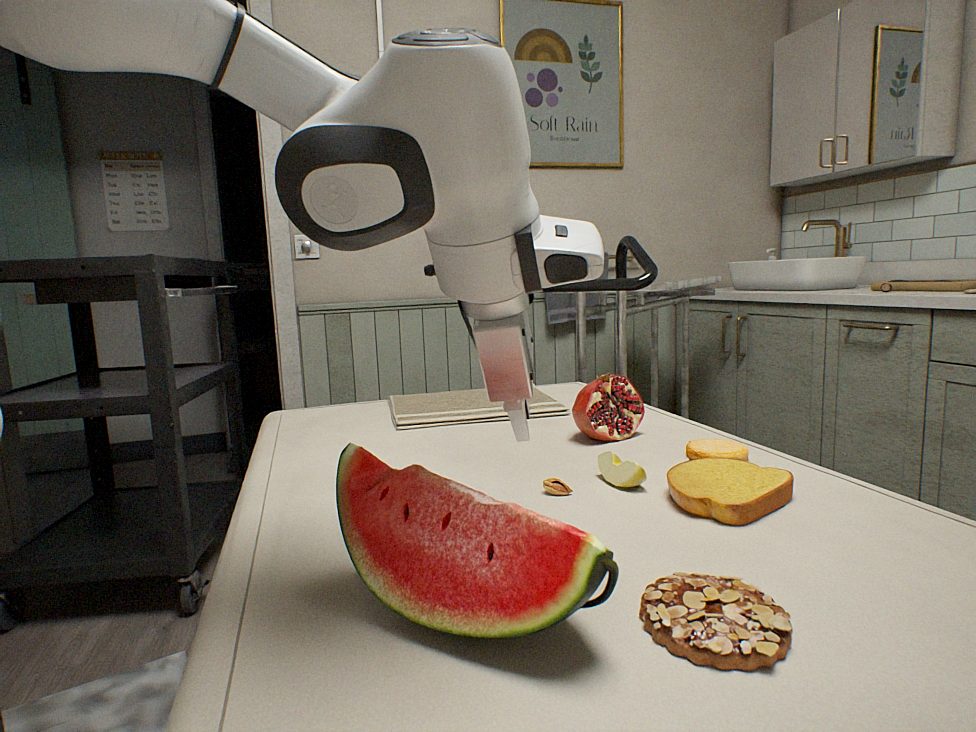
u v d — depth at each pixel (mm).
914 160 2029
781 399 2044
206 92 3168
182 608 1682
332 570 494
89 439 2195
